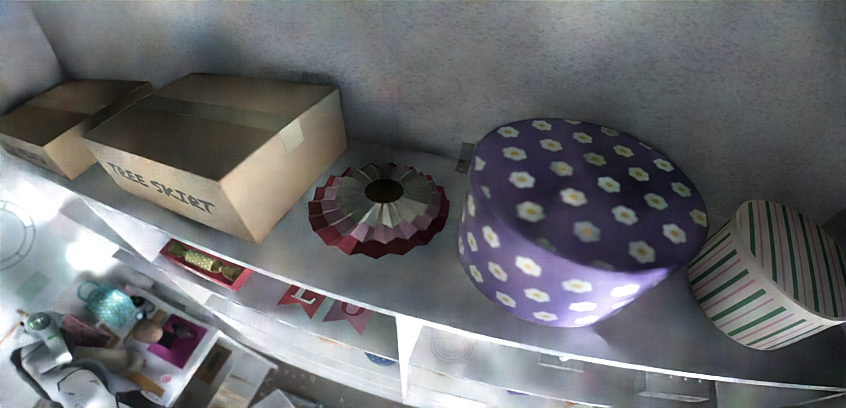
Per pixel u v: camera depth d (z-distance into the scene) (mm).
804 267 303
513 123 458
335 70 587
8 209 771
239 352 1508
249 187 434
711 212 549
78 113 625
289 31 545
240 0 515
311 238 507
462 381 925
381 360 922
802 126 360
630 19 368
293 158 513
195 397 1302
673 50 375
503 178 368
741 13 299
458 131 614
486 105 552
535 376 639
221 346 1520
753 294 319
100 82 773
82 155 617
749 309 325
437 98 572
